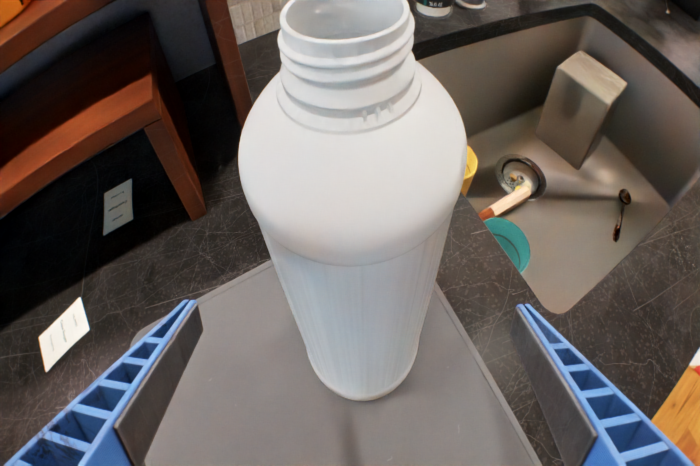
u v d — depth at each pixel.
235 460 0.236
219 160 0.393
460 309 0.288
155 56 0.316
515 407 0.245
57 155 0.228
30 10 0.203
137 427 0.067
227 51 0.286
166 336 0.086
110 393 0.069
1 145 0.251
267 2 0.507
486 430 0.237
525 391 0.250
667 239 0.305
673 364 0.242
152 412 0.074
